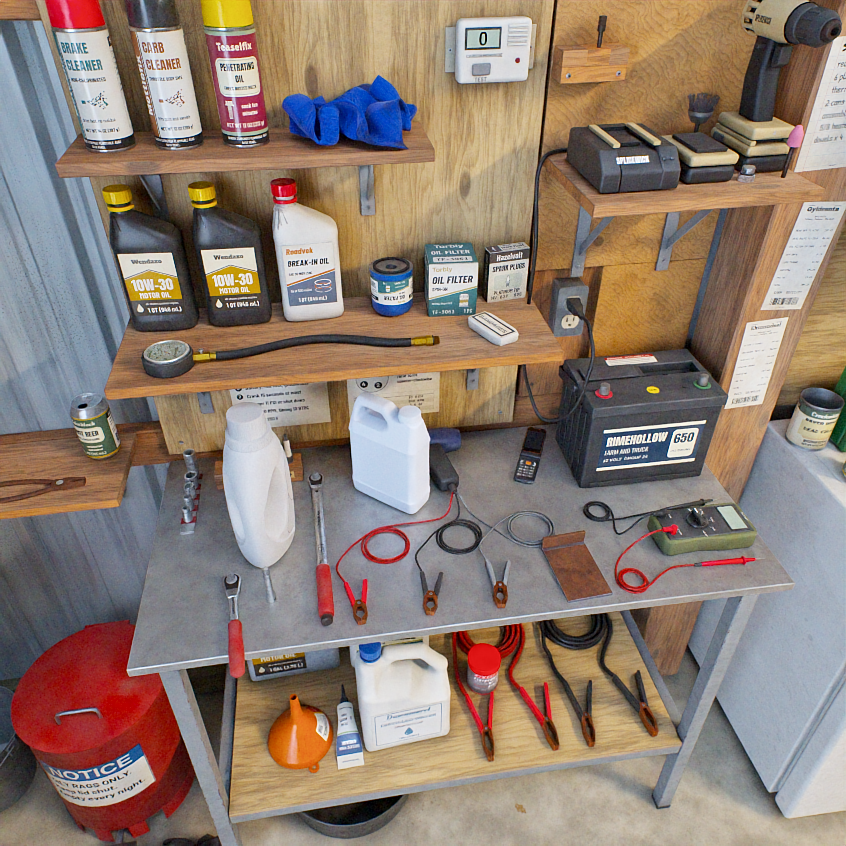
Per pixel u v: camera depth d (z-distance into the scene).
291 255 1.156
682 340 1.489
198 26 1.025
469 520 1.328
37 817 1.743
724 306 1.374
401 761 1.532
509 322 1.232
